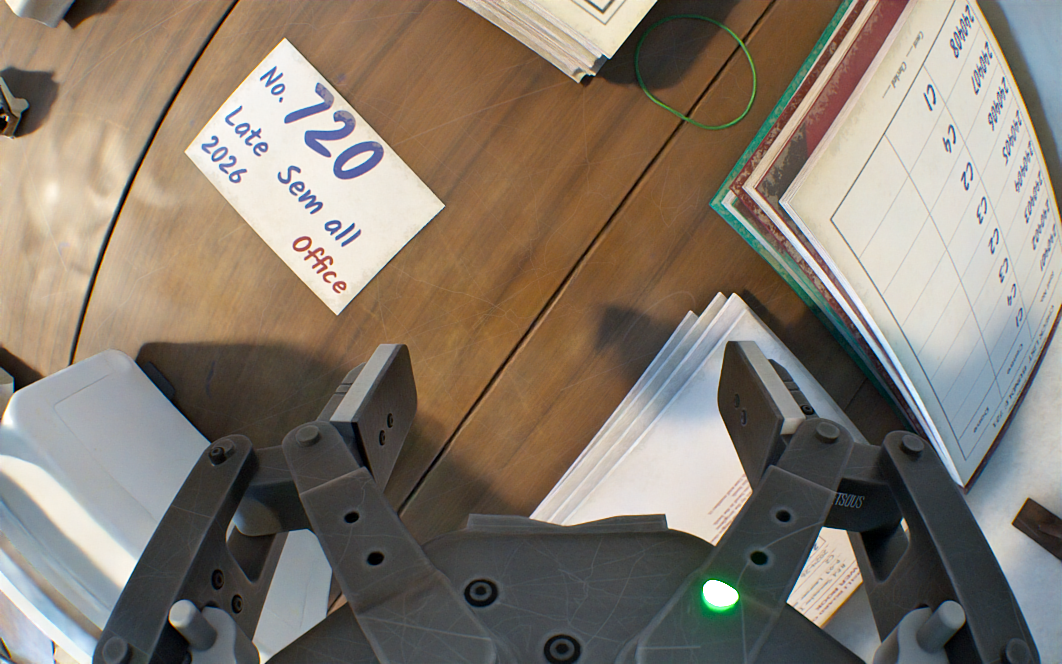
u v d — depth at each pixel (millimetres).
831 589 292
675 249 217
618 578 60
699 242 218
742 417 108
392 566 56
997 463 297
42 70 127
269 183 175
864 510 78
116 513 113
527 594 59
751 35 193
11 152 133
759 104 203
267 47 158
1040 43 154
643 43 186
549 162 196
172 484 151
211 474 76
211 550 64
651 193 207
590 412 233
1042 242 209
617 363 228
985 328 213
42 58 124
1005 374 233
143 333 181
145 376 178
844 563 285
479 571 62
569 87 188
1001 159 182
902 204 176
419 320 205
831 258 176
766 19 191
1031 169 190
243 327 191
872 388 269
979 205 187
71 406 121
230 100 161
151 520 127
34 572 75
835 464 74
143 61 145
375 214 188
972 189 183
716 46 192
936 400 218
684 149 204
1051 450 250
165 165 162
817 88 175
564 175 199
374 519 63
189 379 192
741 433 110
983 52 161
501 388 221
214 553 64
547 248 207
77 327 171
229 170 170
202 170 167
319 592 184
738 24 190
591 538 67
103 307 172
